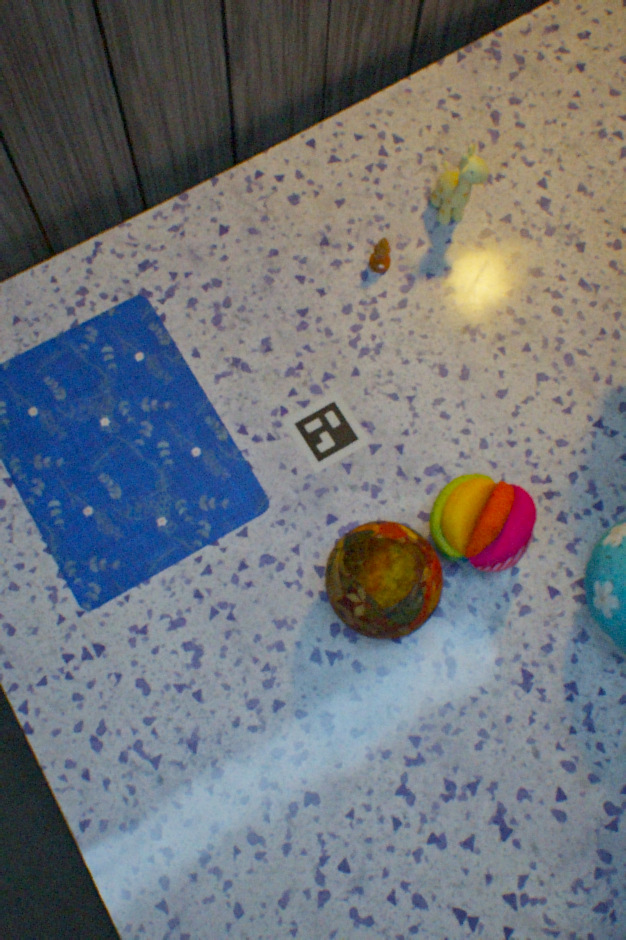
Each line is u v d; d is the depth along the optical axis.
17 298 1.357
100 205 1.415
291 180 1.418
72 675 1.209
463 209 1.379
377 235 1.393
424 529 1.268
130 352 1.334
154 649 1.219
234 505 1.272
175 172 1.439
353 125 1.445
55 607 1.233
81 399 1.313
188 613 1.232
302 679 1.210
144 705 1.199
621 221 1.403
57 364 1.327
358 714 1.199
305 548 1.259
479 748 1.189
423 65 1.544
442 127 1.446
